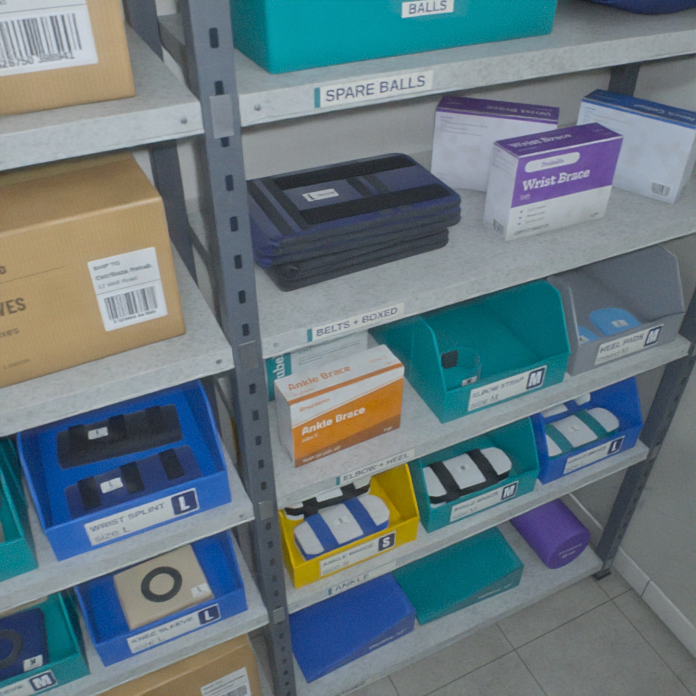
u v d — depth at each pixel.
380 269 1.043
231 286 0.839
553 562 1.845
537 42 0.869
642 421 1.576
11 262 0.752
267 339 0.914
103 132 0.671
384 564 1.380
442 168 1.242
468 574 1.809
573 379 1.330
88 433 1.165
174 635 1.242
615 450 1.591
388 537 1.369
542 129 1.148
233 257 0.816
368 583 1.765
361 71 0.772
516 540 1.965
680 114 1.161
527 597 1.823
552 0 0.868
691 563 1.704
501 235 1.110
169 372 0.874
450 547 1.875
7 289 0.767
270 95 0.725
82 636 1.245
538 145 1.051
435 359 1.191
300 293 0.993
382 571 1.392
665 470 1.703
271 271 0.987
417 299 0.994
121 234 0.795
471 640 1.813
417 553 1.413
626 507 1.755
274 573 1.226
